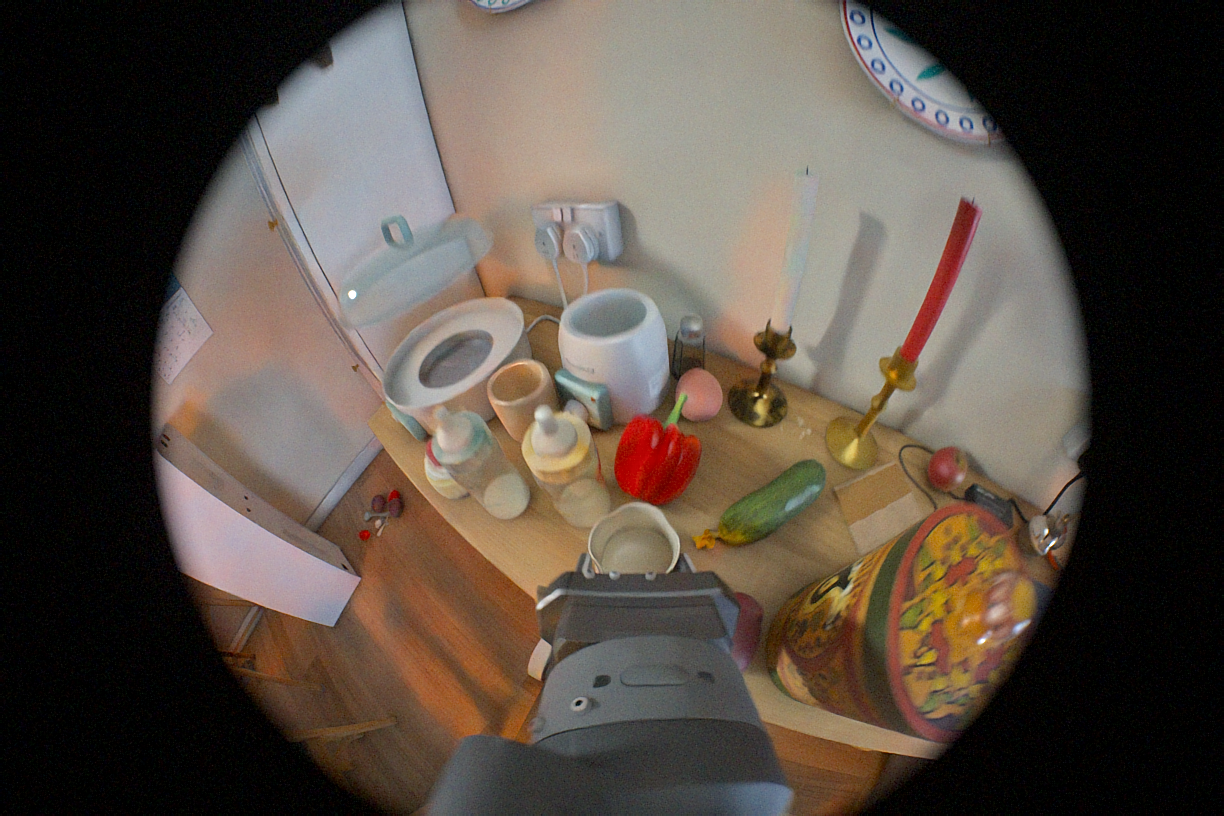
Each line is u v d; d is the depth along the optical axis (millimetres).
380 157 358
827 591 180
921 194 169
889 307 277
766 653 228
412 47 248
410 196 460
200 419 503
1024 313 144
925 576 97
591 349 343
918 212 184
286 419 916
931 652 71
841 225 254
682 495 354
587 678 83
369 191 380
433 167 464
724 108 226
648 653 91
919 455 331
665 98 245
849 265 279
